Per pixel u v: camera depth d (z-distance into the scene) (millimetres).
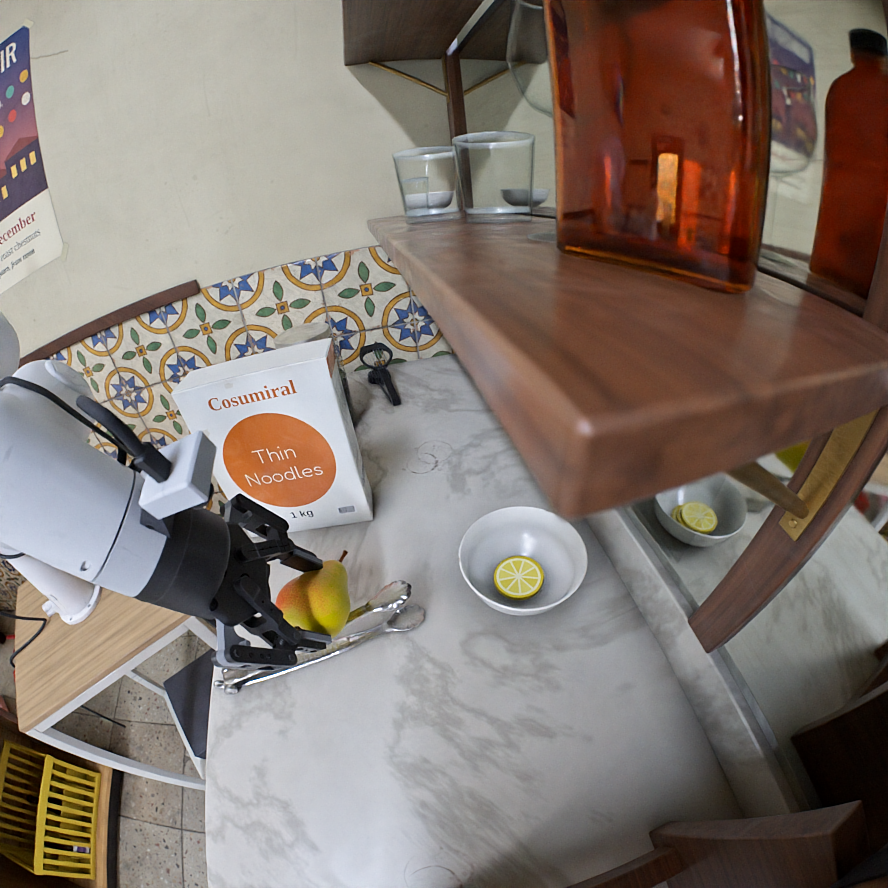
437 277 127
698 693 253
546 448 60
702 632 252
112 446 873
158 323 720
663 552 326
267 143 551
